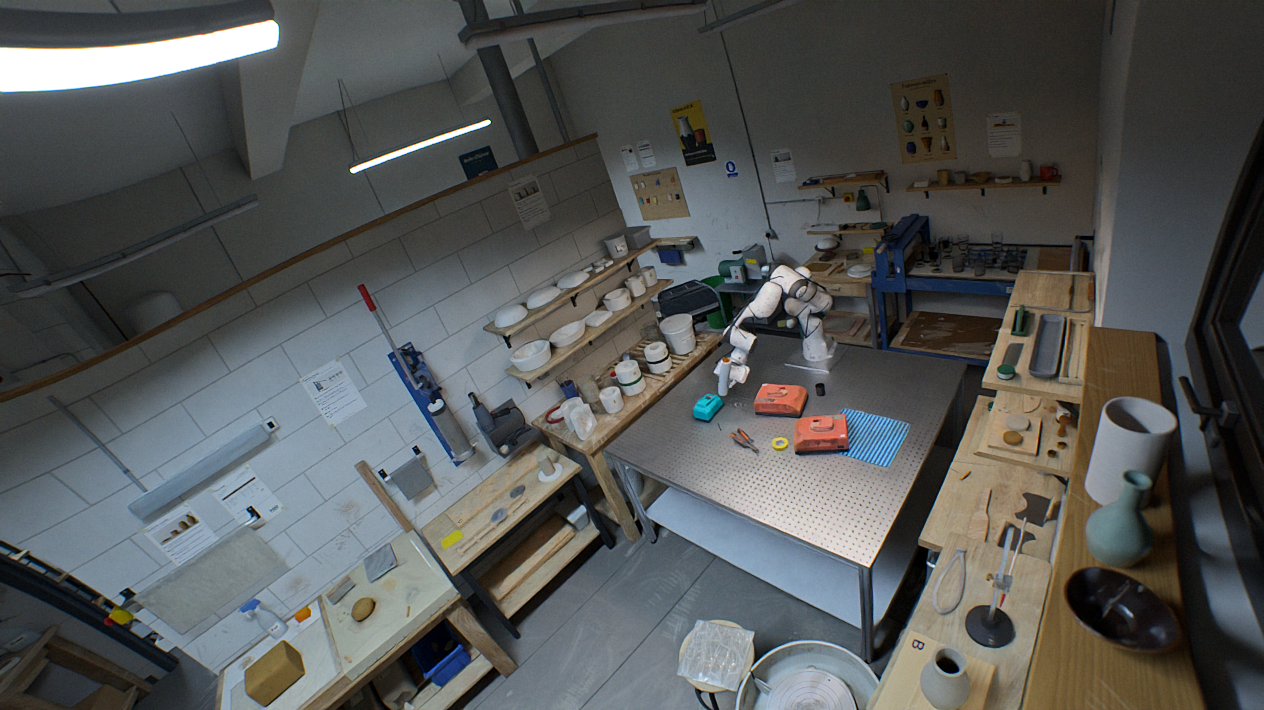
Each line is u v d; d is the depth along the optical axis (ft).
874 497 5.512
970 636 3.083
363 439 7.398
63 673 8.229
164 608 5.366
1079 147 7.721
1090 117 7.355
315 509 6.928
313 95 10.141
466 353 8.512
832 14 9.793
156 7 4.407
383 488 7.608
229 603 6.058
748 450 7.061
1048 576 3.215
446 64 12.846
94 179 8.164
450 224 8.029
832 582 6.514
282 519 6.581
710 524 8.313
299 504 6.753
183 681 8.943
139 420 5.210
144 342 5.190
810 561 6.965
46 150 6.380
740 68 12.197
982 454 4.217
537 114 17.111
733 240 15.672
